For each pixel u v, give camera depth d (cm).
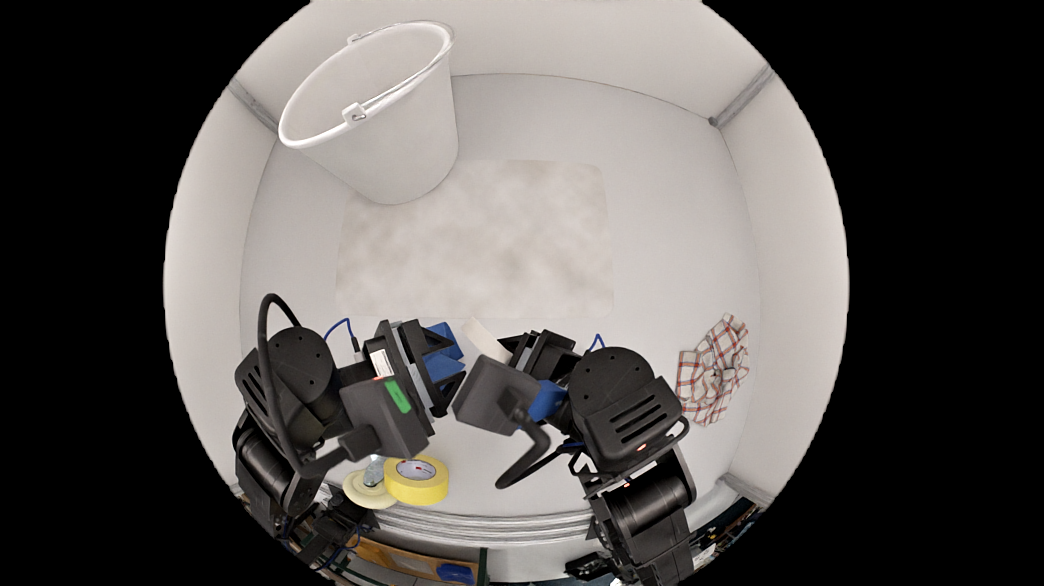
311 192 50.3
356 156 28.5
